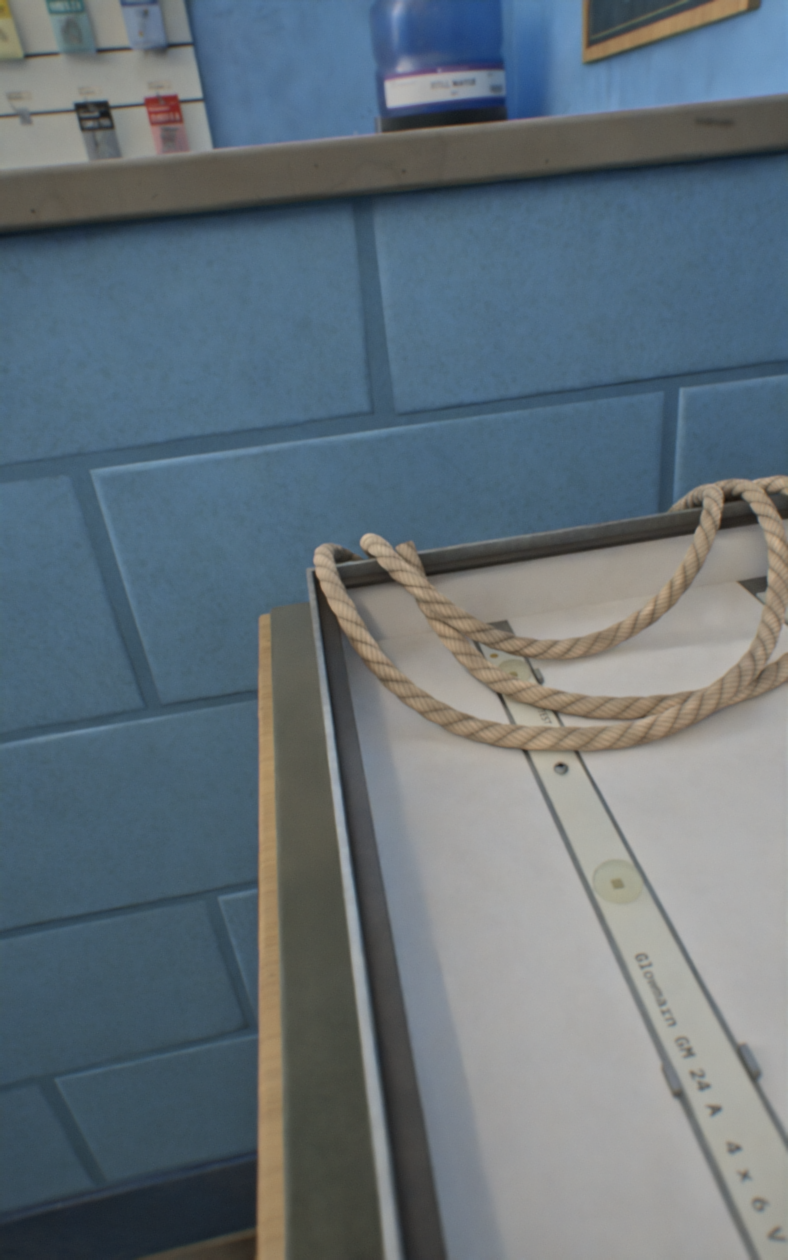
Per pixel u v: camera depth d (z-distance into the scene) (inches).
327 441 21.39
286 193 18.10
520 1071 8.73
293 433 21.22
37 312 18.85
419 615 16.68
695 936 9.99
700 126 18.91
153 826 26.30
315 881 11.72
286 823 12.81
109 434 20.40
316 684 16.14
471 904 10.73
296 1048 9.53
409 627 16.77
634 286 20.85
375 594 16.28
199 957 29.50
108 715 24.19
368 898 9.04
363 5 69.72
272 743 15.13
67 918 27.61
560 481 23.06
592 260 20.37
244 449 21.17
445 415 21.68
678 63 46.06
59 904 27.15
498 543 16.25
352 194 18.40
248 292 19.42
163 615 22.90
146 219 18.38
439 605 14.92
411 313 20.23
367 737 14.02
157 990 29.91
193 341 19.72
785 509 16.94
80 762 24.70
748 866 10.85
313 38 70.19
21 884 26.48
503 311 20.59
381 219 19.12
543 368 21.45
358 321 20.16
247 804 26.53
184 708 24.53
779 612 14.51
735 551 17.28
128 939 28.48
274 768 14.12
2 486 20.54
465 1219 7.59
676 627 16.19
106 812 25.72
